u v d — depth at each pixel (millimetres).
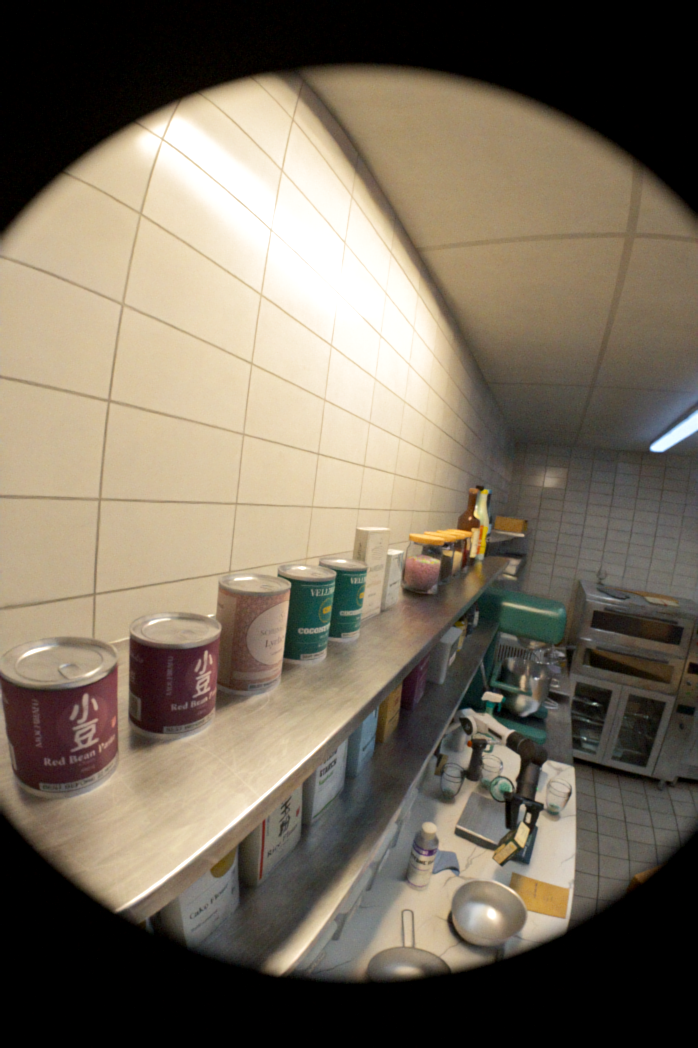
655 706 2843
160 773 268
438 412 1373
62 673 232
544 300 1156
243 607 389
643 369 1524
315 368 689
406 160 696
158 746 297
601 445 3263
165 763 280
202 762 289
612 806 2458
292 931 398
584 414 2385
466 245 949
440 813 1288
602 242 830
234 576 446
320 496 766
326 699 411
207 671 327
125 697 356
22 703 211
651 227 728
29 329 300
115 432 392
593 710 2985
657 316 1097
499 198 762
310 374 679
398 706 872
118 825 214
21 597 330
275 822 471
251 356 548
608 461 3379
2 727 271
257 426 582
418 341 1108
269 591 394
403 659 540
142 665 303
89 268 334
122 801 234
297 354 639
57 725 219
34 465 326
